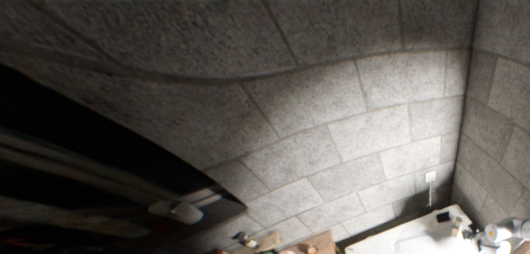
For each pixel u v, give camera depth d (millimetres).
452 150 1159
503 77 600
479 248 944
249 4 377
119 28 369
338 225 1264
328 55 490
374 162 978
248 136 564
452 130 1019
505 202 972
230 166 608
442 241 1222
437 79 723
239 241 922
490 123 799
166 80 411
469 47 638
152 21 368
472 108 853
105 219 651
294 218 1018
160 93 421
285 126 610
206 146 520
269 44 419
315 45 456
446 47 611
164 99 428
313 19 417
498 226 783
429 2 480
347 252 1184
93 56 384
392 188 1215
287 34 418
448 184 1456
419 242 1207
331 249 1162
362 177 1025
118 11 361
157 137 468
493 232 798
